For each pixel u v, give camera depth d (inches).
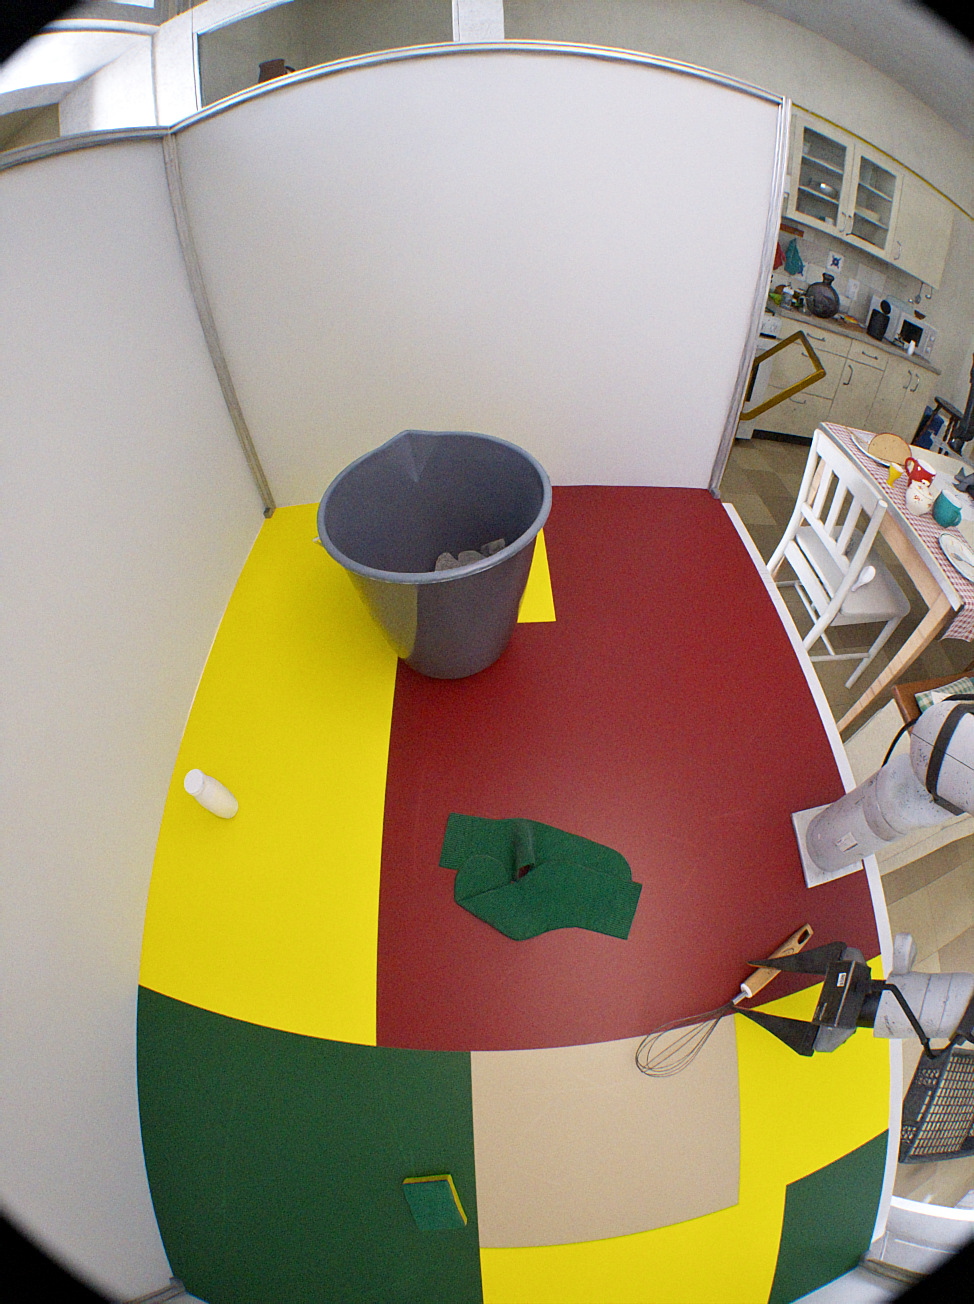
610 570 34.07
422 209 22.06
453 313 28.32
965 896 35.94
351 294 26.41
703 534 36.56
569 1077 15.43
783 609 31.70
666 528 36.97
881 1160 7.58
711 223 21.93
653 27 34.07
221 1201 8.69
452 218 22.75
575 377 32.55
